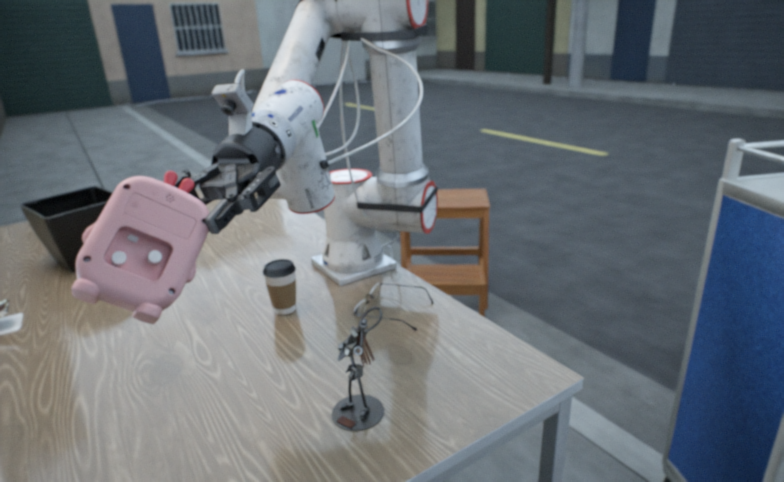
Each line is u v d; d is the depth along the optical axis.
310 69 0.920
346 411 0.782
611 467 1.709
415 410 0.781
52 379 0.884
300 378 0.864
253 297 1.135
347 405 0.789
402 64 0.973
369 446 0.717
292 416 0.778
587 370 2.193
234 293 1.155
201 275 1.248
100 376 0.887
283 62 0.897
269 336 0.987
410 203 1.090
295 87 0.744
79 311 1.104
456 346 0.933
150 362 0.921
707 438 1.331
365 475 0.670
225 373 0.883
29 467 0.702
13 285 1.234
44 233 1.252
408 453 0.702
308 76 0.916
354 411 0.781
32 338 1.009
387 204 1.098
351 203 1.138
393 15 0.916
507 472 1.708
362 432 0.742
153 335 1.004
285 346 0.953
